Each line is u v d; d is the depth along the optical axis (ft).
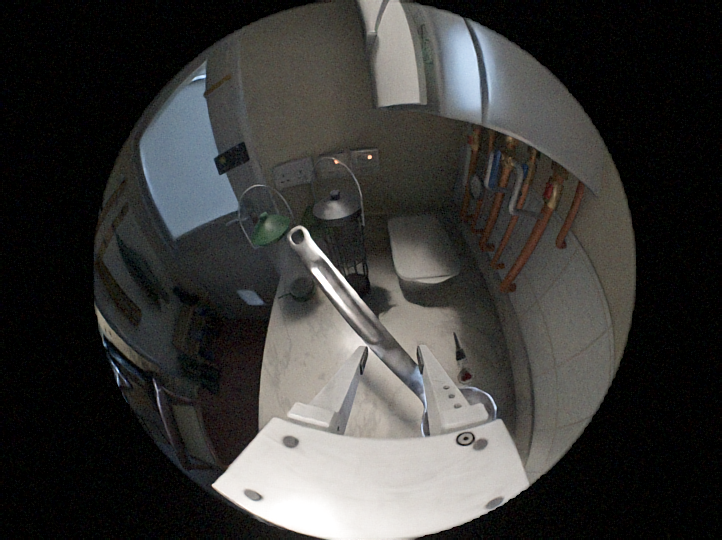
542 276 0.723
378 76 0.448
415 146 1.538
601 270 0.206
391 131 1.420
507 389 0.810
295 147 1.495
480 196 1.076
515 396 0.742
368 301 1.464
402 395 0.974
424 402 0.419
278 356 1.200
